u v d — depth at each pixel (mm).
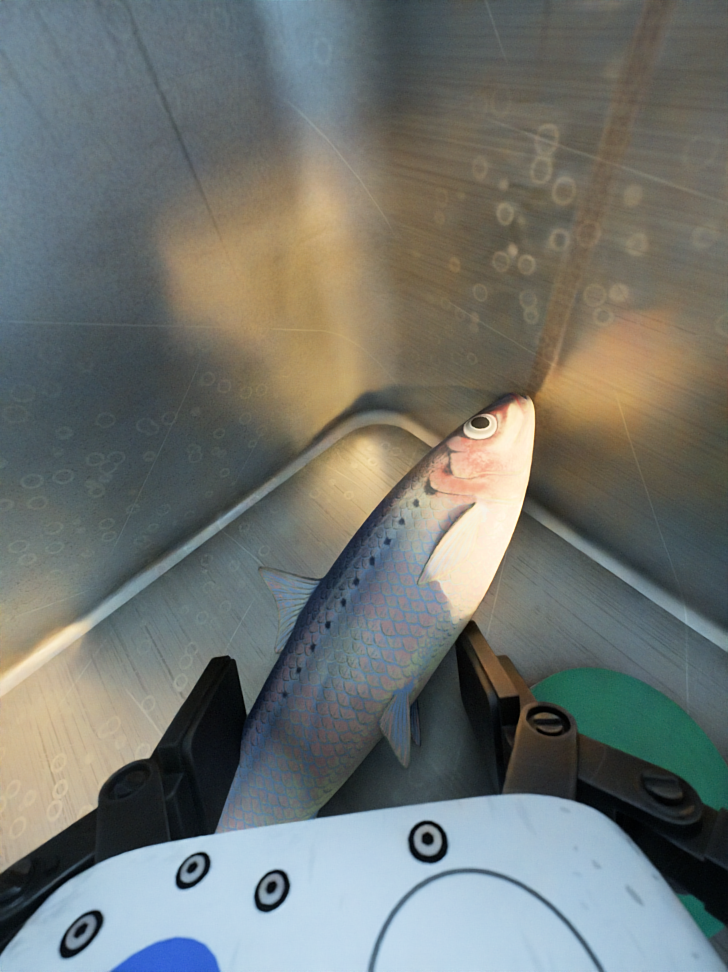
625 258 100
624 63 79
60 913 59
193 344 147
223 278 141
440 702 152
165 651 176
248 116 119
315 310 176
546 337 131
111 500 161
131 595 193
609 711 130
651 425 122
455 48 99
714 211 82
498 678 103
